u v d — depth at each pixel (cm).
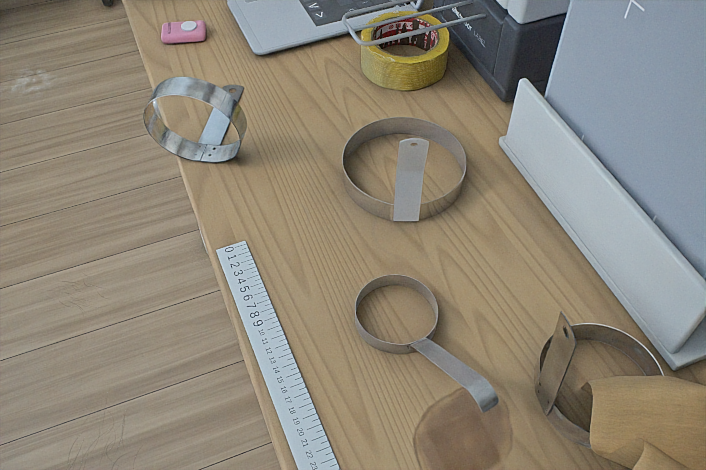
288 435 54.4
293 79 82.4
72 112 189.9
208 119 77.7
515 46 72.9
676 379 52.0
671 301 55.0
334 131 76.7
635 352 57.8
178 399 136.2
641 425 49.5
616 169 59.6
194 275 155.1
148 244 160.7
